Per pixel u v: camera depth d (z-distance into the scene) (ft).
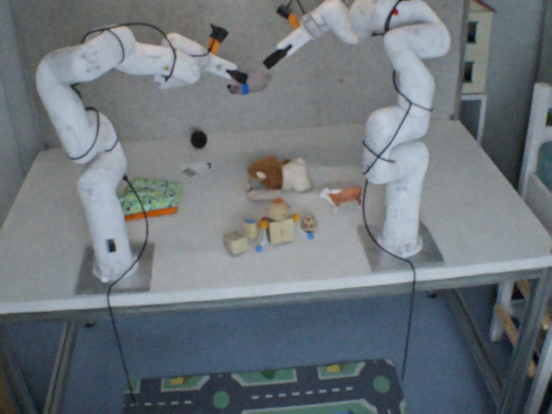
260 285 5.390
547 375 7.021
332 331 9.013
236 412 7.760
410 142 5.201
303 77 7.707
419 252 5.632
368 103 7.973
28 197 6.779
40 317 5.389
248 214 6.348
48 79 4.694
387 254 5.624
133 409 7.791
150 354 8.694
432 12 4.910
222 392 8.038
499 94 9.990
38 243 6.005
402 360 8.461
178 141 7.831
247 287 5.382
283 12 6.017
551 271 5.713
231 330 9.092
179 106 7.738
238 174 7.057
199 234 6.071
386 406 7.742
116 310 5.462
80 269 5.559
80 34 7.124
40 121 7.629
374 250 5.682
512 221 6.088
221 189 6.787
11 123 9.136
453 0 7.360
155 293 5.327
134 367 8.478
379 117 4.869
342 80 7.777
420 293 9.654
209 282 5.440
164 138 7.921
